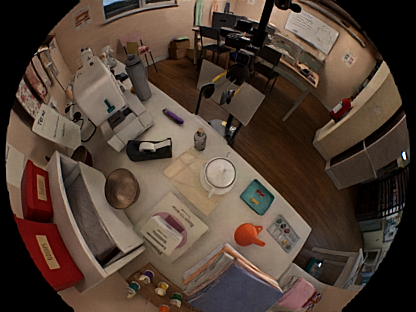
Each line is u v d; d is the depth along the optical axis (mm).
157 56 1831
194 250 298
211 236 319
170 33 1525
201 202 355
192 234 288
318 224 993
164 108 480
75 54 548
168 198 320
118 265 140
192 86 1614
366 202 822
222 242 313
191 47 1885
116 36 891
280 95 1774
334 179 1188
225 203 360
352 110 676
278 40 812
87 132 410
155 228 235
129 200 315
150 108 476
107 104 227
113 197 287
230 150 428
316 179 1222
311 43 1145
